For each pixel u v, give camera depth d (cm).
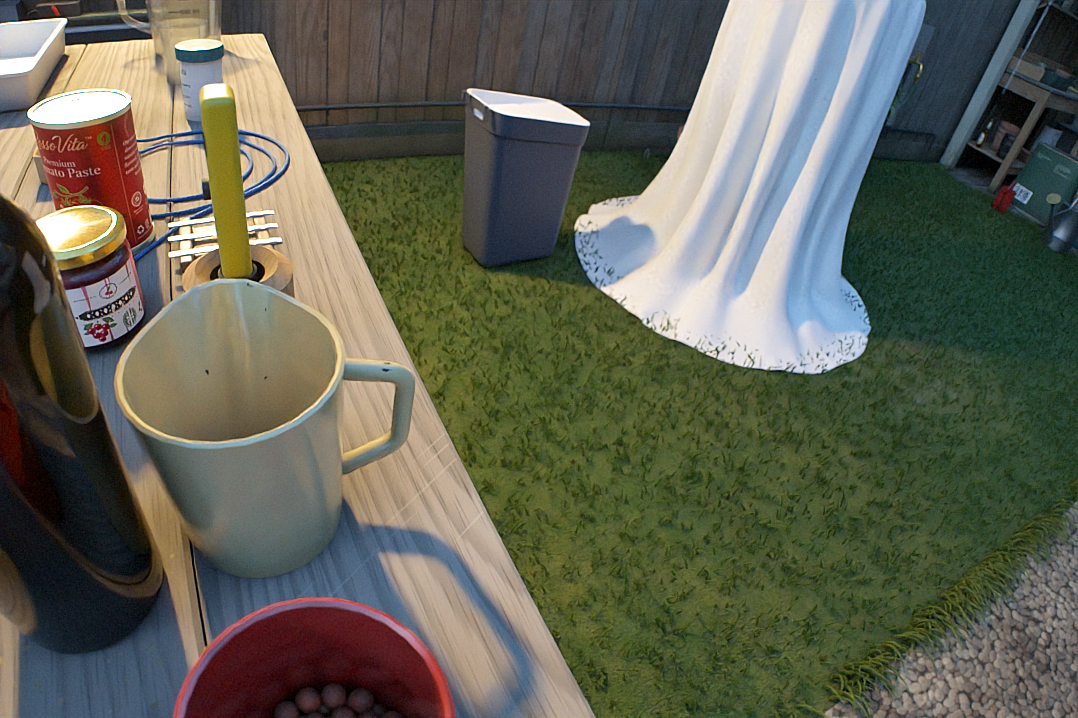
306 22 194.9
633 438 149.2
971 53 362.9
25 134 56.3
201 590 25.7
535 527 125.1
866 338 202.9
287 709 20.2
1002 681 110.7
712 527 132.5
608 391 157.8
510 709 24.4
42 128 34.3
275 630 17.9
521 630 27.3
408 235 201.0
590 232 224.1
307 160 59.3
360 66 214.6
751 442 155.1
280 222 49.7
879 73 150.2
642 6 246.1
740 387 171.4
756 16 155.3
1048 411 194.0
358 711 21.0
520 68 244.6
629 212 223.4
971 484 156.9
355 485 31.6
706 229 187.0
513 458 138.0
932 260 270.6
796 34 148.5
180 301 25.0
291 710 20.2
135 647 22.9
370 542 29.3
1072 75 406.8
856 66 146.5
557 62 249.2
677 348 178.1
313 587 26.9
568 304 187.2
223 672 16.8
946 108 391.9
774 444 156.0
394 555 29.0
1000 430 179.5
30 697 20.2
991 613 124.0
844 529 137.7
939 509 147.7
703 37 270.6
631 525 129.5
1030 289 278.7
